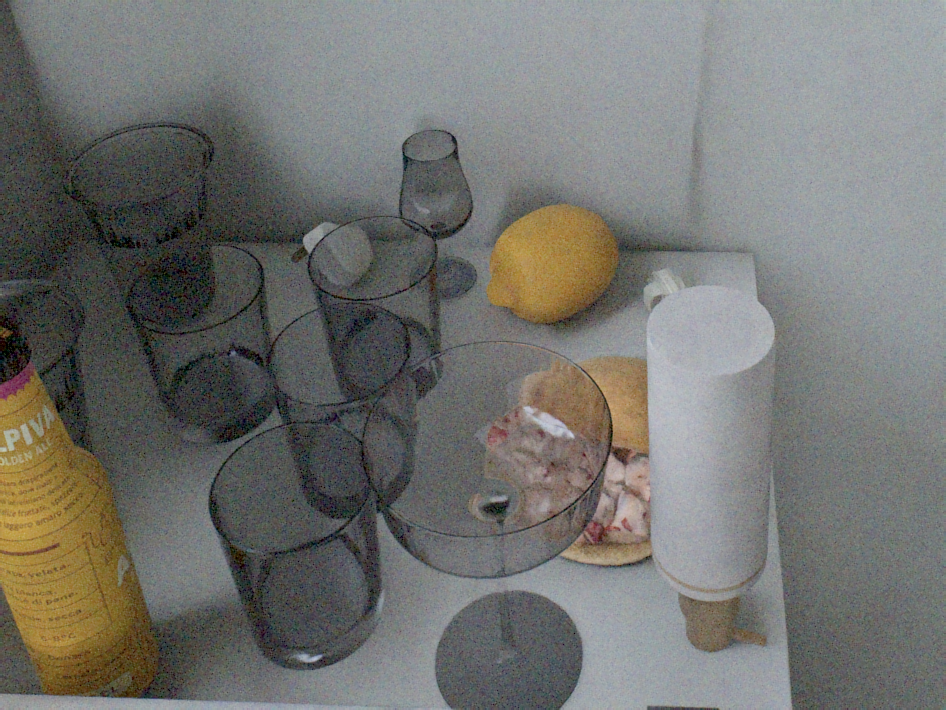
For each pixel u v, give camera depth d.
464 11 0.809
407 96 0.845
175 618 0.636
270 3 0.817
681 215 0.876
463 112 0.847
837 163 0.845
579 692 0.593
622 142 0.850
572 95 0.834
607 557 0.647
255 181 0.890
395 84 0.841
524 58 0.823
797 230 0.875
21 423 0.509
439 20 0.814
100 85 0.859
